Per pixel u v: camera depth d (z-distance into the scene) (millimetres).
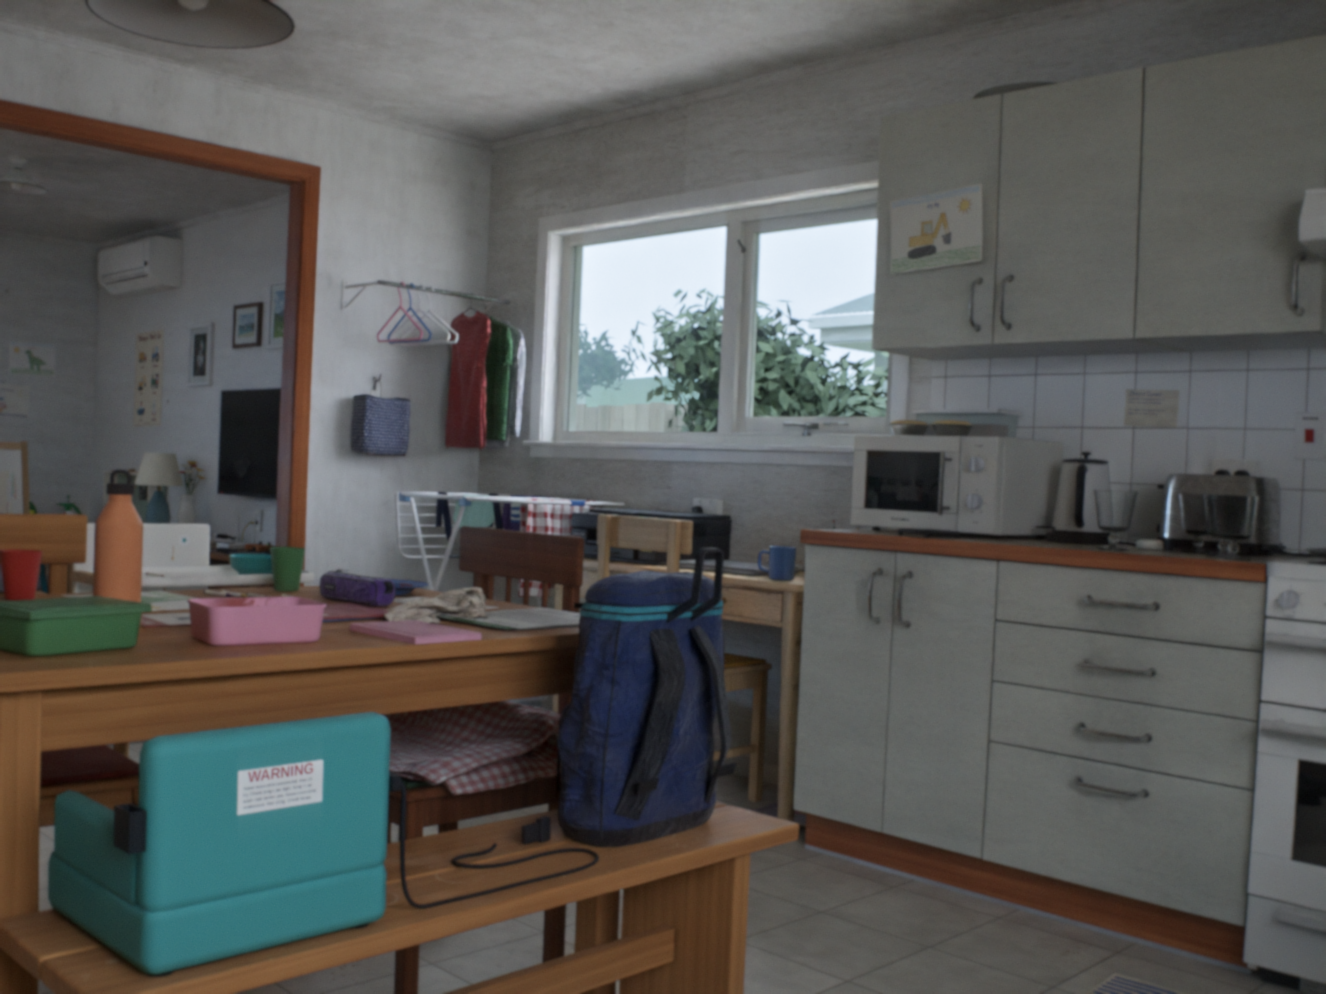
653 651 2009
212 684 1825
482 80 4640
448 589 5504
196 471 7502
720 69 4404
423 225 5328
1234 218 3001
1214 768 2758
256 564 2894
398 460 5296
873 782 3390
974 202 3475
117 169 6289
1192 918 2844
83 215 7547
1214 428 3351
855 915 3070
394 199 5223
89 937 1511
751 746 4110
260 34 2290
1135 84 3176
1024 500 3439
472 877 1821
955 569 3227
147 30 2267
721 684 2096
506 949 2755
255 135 4778
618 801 1990
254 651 1862
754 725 4134
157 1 2208
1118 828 2910
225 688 1840
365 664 1950
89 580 2908
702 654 2120
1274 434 3241
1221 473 3285
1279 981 2689
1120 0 3537
